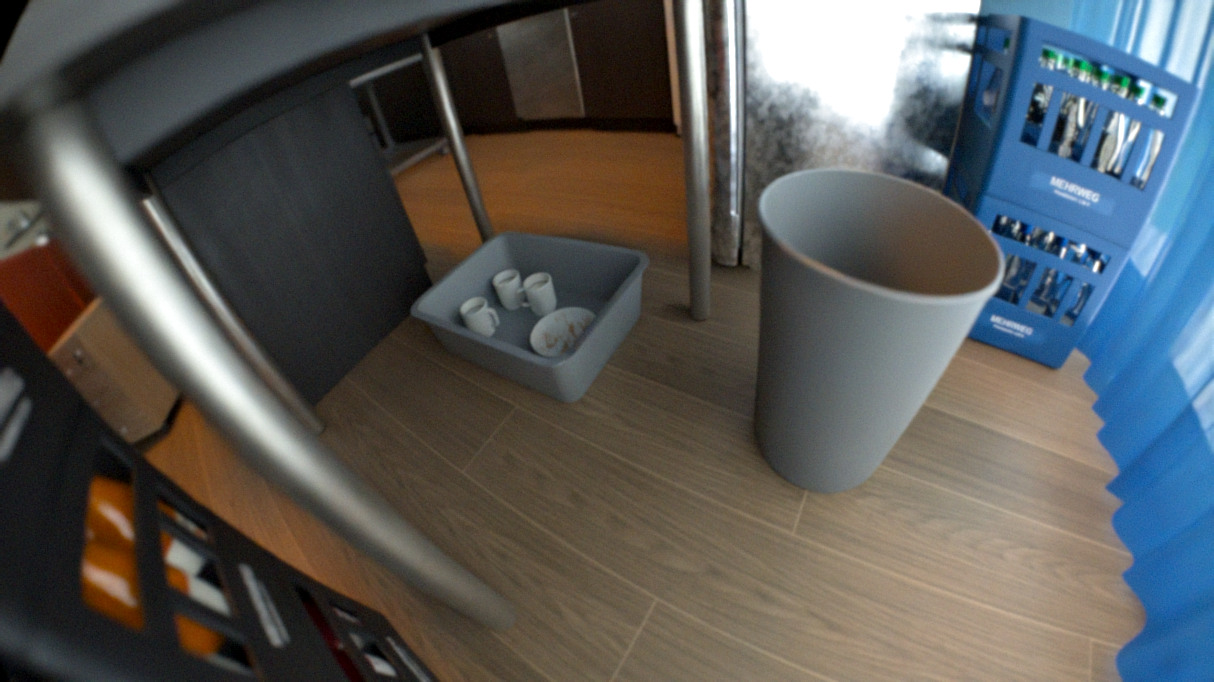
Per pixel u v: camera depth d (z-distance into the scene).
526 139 2.462
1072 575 0.424
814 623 0.502
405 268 1.118
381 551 0.313
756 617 0.525
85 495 0.119
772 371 0.553
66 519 0.092
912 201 0.507
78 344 0.604
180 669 0.115
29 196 0.085
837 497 0.631
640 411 0.816
